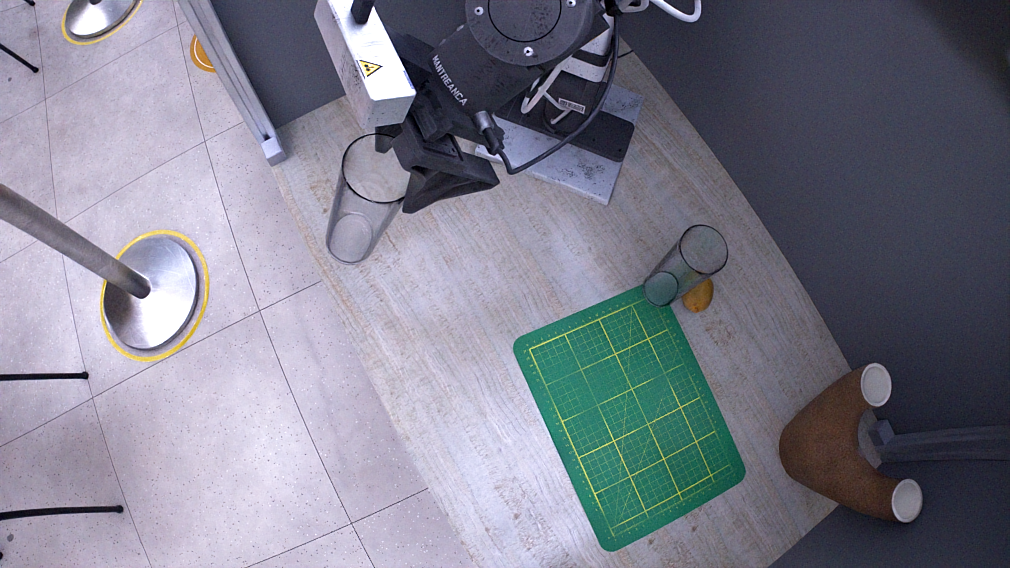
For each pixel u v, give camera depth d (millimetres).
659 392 706
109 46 1677
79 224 1465
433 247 752
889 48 442
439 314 726
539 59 250
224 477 1288
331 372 1385
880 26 438
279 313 1422
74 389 1318
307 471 1309
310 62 711
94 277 1419
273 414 1345
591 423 691
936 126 435
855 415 547
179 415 1325
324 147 789
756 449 691
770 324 744
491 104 342
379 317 721
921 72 422
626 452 682
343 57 270
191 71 1642
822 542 603
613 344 722
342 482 1307
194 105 1602
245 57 633
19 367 1321
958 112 406
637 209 784
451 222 764
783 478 680
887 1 417
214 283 1436
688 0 683
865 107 510
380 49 269
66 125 1570
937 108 425
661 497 667
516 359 714
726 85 712
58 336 1359
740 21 619
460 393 698
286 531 1261
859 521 585
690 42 730
